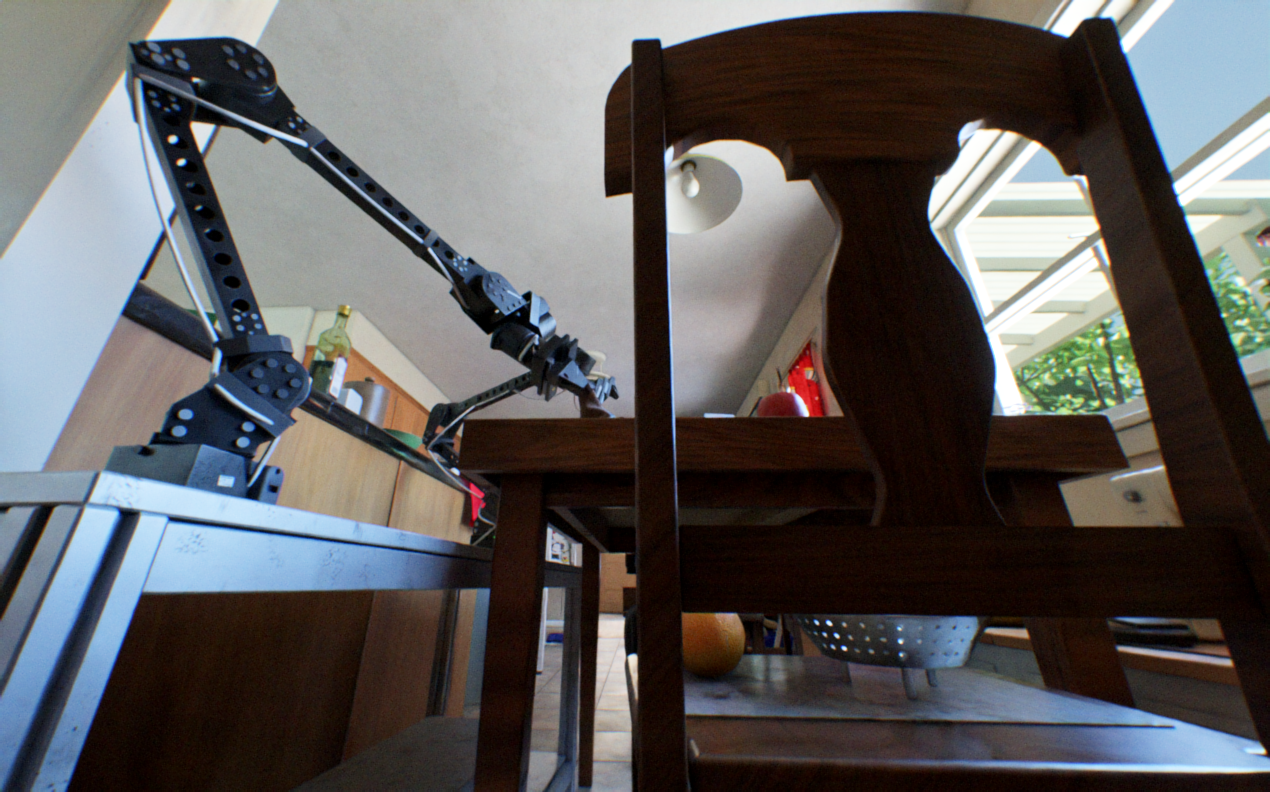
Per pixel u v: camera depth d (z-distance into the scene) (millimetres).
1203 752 264
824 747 267
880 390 313
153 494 237
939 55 380
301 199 2397
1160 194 323
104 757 594
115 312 601
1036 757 254
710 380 4466
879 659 381
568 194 2351
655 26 1641
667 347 312
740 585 280
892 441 303
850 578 278
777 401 701
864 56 381
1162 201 321
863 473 658
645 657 257
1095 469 580
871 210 352
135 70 471
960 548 280
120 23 662
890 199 354
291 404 502
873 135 363
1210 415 286
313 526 342
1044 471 592
